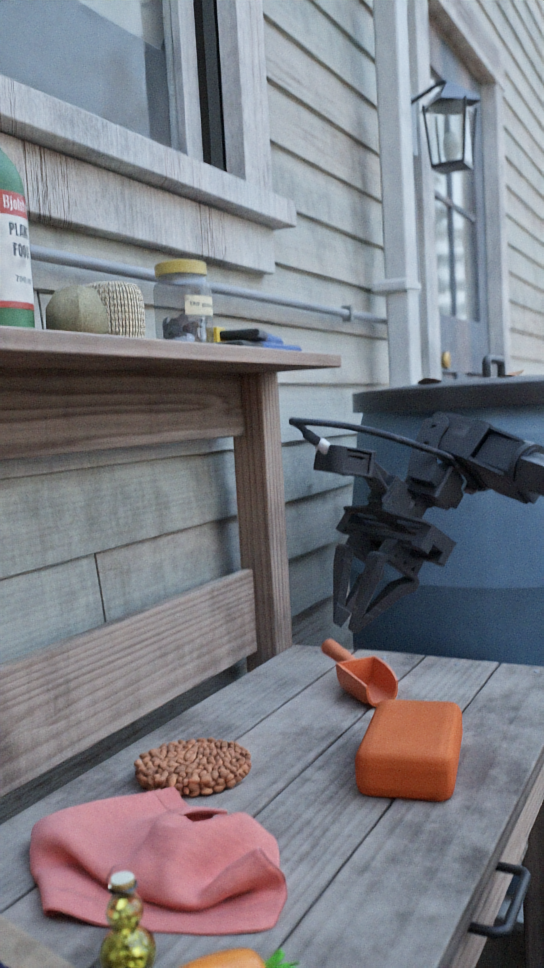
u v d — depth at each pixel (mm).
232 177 1355
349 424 774
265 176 1523
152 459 1252
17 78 1702
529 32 3861
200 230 1336
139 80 1890
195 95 1473
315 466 795
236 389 1341
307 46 1742
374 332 2072
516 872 849
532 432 1326
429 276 2399
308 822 813
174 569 1308
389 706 972
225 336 1144
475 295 3147
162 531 1273
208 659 1261
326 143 1837
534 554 1319
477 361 3096
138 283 1228
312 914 664
